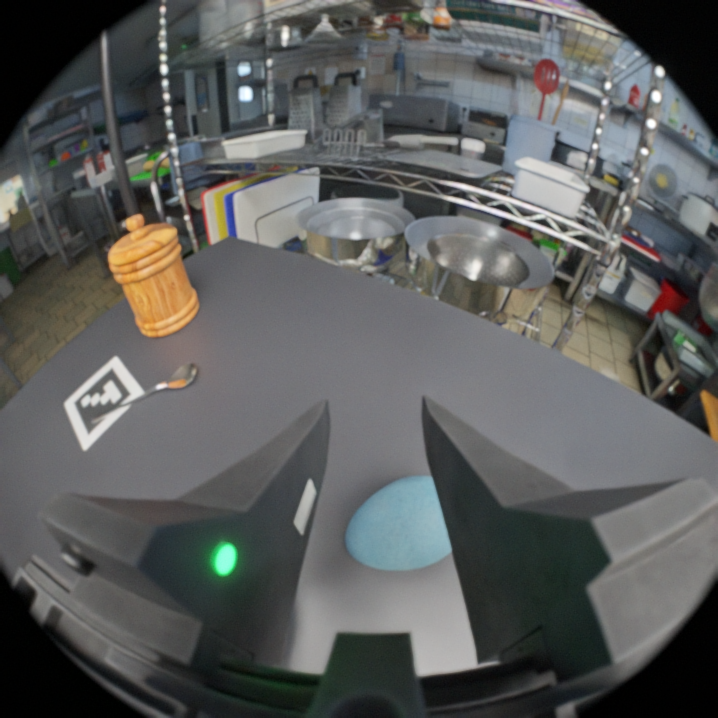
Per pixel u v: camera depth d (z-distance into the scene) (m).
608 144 1.322
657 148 1.062
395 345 0.319
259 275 0.414
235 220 0.810
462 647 0.127
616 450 0.226
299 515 0.067
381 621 0.144
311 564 0.171
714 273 0.661
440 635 0.135
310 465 0.077
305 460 0.073
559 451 0.230
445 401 0.270
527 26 0.248
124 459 0.208
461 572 0.061
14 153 1.433
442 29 0.394
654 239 1.518
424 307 0.368
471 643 0.129
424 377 0.289
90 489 0.180
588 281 0.398
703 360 0.798
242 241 0.501
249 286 0.393
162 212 0.868
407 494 0.156
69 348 0.301
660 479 0.194
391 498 0.157
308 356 0.304
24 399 0.231
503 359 0.310
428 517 0.144
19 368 1.195
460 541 0.062
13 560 0.099
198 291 0.387
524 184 0.384
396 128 1.614
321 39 0.563
